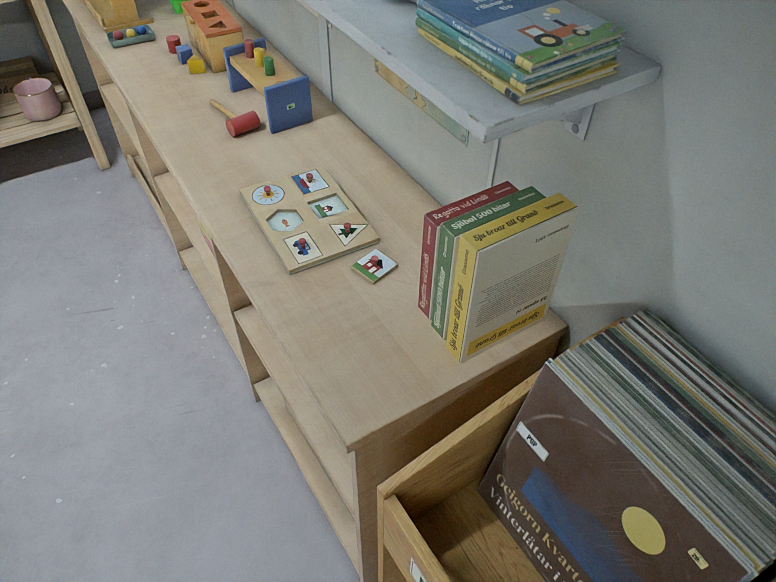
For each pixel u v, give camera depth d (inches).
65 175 103.76
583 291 40.20
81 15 75.87
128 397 73.95
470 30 27.12
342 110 61.81
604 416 29.40
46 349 78.66
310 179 52.38
